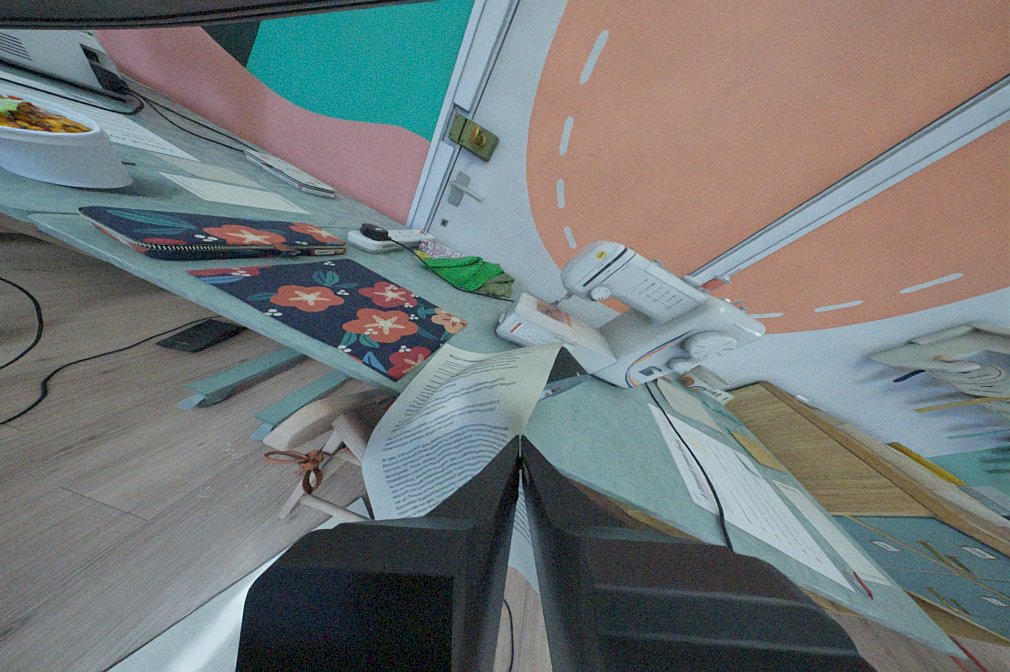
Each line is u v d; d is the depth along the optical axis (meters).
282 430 0.129
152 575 0.373
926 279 0.484
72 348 0.548
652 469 0.296
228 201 0.346
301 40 0.504
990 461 0.718
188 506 0.443
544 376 0.125
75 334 0.571
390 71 0.497
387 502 0.154
